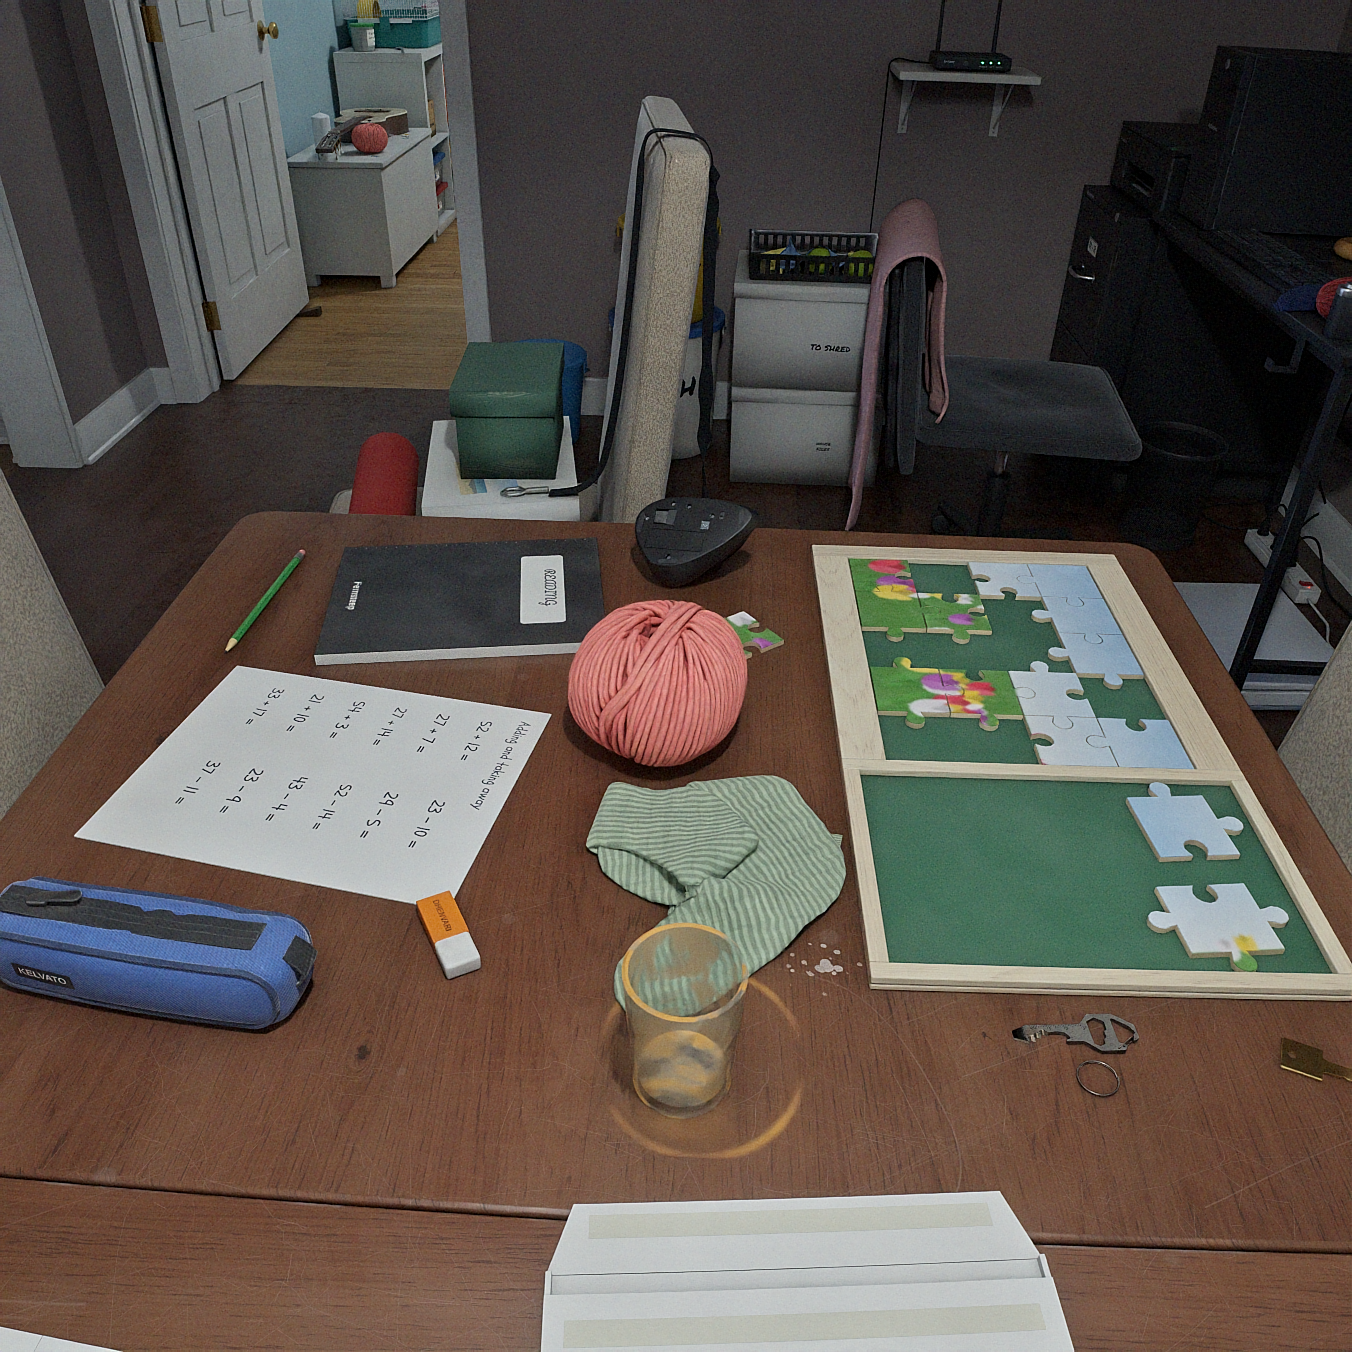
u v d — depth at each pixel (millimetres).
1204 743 848
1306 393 2715
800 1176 568
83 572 2570
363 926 703
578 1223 545
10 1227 537
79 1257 526
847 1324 501
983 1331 499
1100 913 712
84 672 1064
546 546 1091
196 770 823
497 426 1506
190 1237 536
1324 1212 552
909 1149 581
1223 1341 501
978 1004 659
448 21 2789
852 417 2885
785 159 2958
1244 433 2881
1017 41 2764
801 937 701
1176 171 2488
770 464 2973
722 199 3026
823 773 832
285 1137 581
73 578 2547
